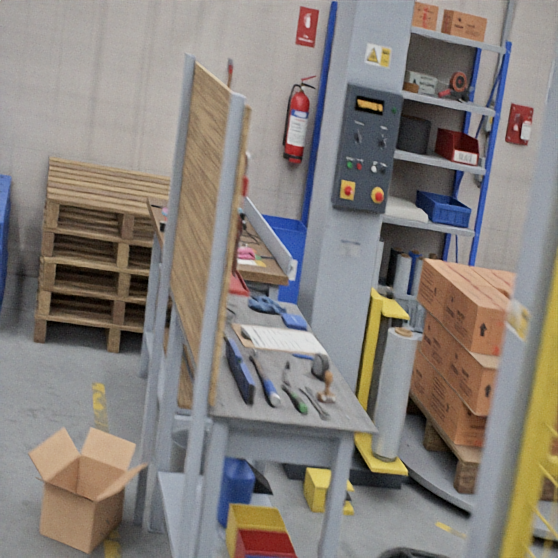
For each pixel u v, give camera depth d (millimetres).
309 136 7352
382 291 7465
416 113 7501
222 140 3174
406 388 4901
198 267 3416
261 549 3637
